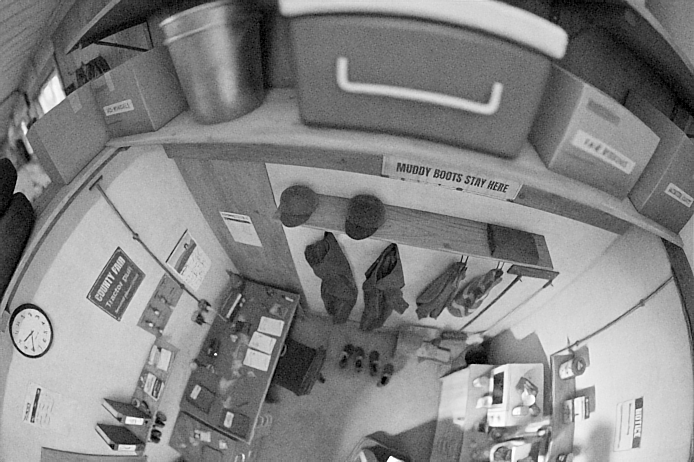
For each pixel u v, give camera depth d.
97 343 0.788
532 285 1.409
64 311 0.599
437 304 1.500
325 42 0.396
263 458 1.698
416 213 1.157
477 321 2.007
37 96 0.925
